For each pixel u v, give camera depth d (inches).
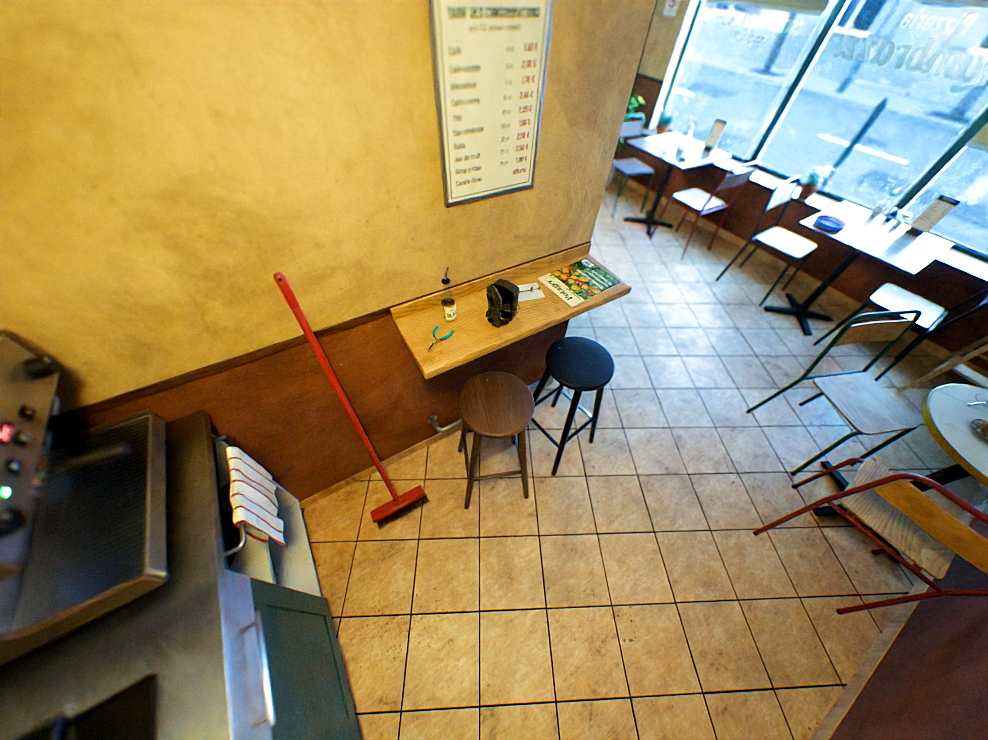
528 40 32.44
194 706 25.59
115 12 20.41
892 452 82.49
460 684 53.07
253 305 36.33
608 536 67.62
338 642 55.59
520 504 70.78
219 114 25.51
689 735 50.67
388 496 70.61
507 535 66.93
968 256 94.31
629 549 66.30
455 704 51.64
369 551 64.10
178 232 28.94
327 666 46.34
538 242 52.31
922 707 44.16
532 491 72.60
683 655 56.51
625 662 55.61
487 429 49.53
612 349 100.06
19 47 19.57
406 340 44.86
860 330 65.97
